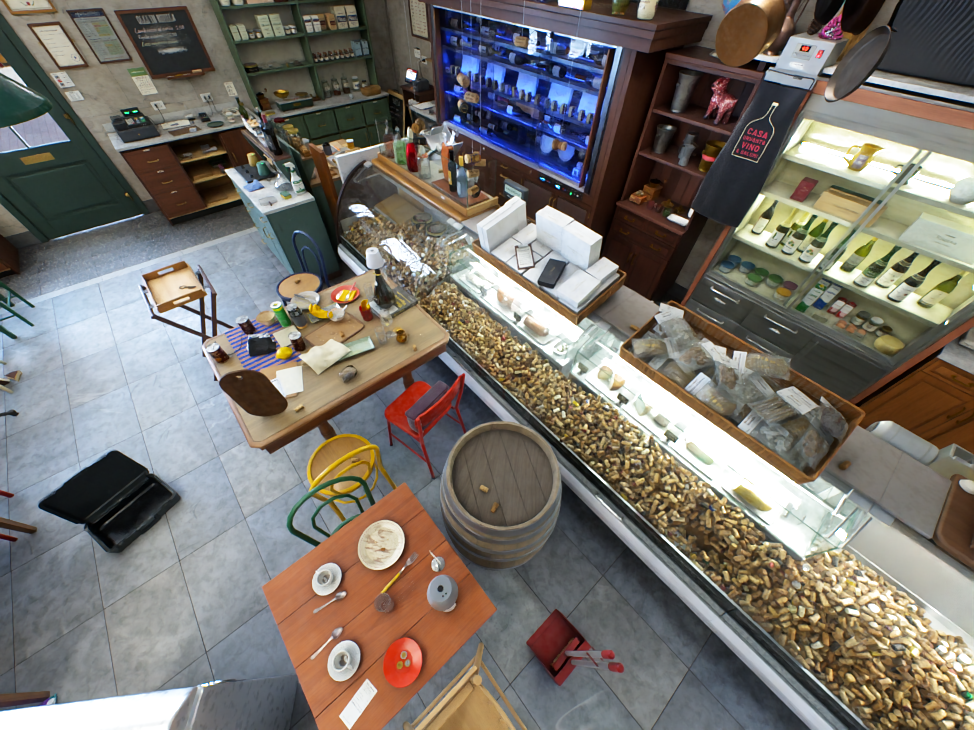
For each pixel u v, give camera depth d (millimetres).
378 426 2875
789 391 1605
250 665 1946
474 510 1637
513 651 2006
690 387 1635
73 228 4452
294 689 1841
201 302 2977
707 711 1868
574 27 2699
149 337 3423
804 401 1563
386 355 2343
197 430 2820
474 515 1623
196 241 4433
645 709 1869
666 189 3429
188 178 4445
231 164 4751
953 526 1333
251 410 1964
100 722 1119
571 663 1906
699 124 2667
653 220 3227
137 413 2905
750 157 2436
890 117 1965
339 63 5159
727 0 2286
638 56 2554
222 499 2493
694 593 1814
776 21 1298
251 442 1940
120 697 1196
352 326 2487
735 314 3134
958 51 1812
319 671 1358
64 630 2025
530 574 2244
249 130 3471
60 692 1865
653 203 3406
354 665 1360
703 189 2760
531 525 1569
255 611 2097
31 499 2468
